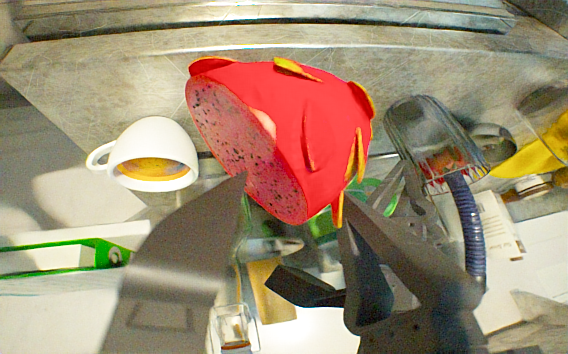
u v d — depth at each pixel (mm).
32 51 149
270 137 86
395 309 178
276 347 597
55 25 156
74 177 795
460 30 224
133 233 404
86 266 382
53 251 369
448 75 223
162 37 165
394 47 187
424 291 75
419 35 198
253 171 122
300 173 91
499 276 738
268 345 598
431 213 175
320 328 631
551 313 591
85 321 579
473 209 373
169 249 56
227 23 186
